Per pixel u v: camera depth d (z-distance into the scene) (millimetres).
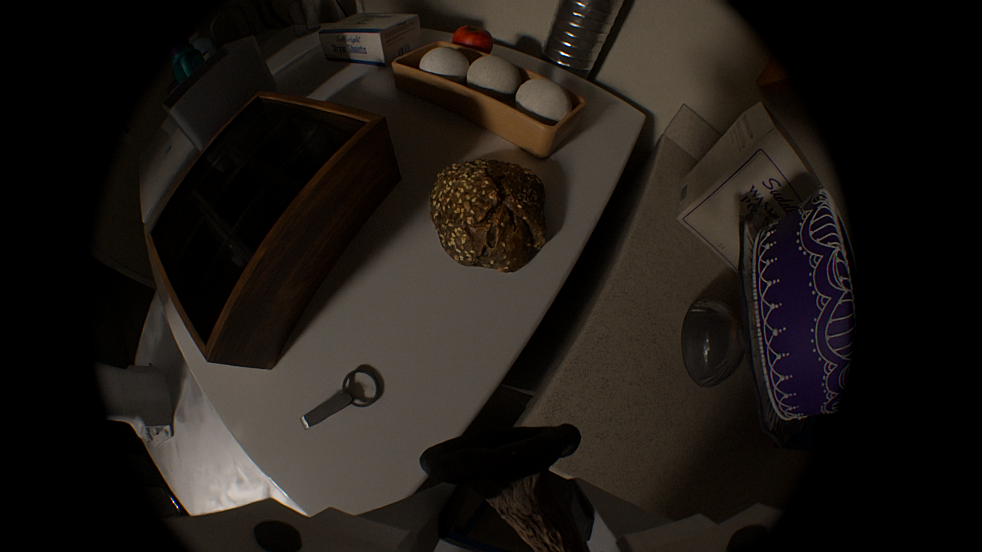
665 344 295
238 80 197
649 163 445
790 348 104
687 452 252
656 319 303
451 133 295
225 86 185
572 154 294
